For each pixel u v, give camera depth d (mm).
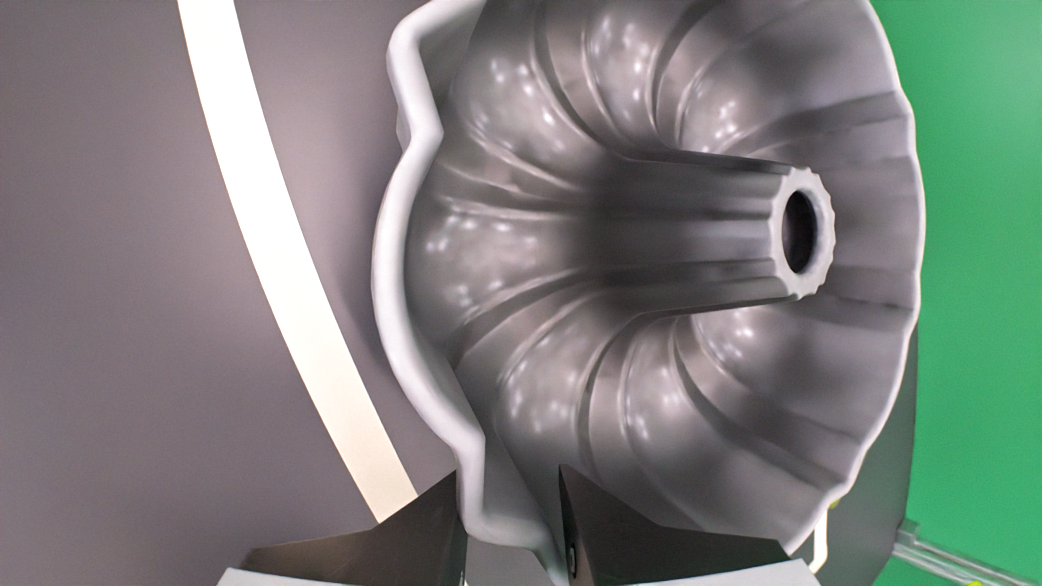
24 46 97
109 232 123
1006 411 359
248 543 152
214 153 139
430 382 86
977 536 411
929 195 380
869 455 402
